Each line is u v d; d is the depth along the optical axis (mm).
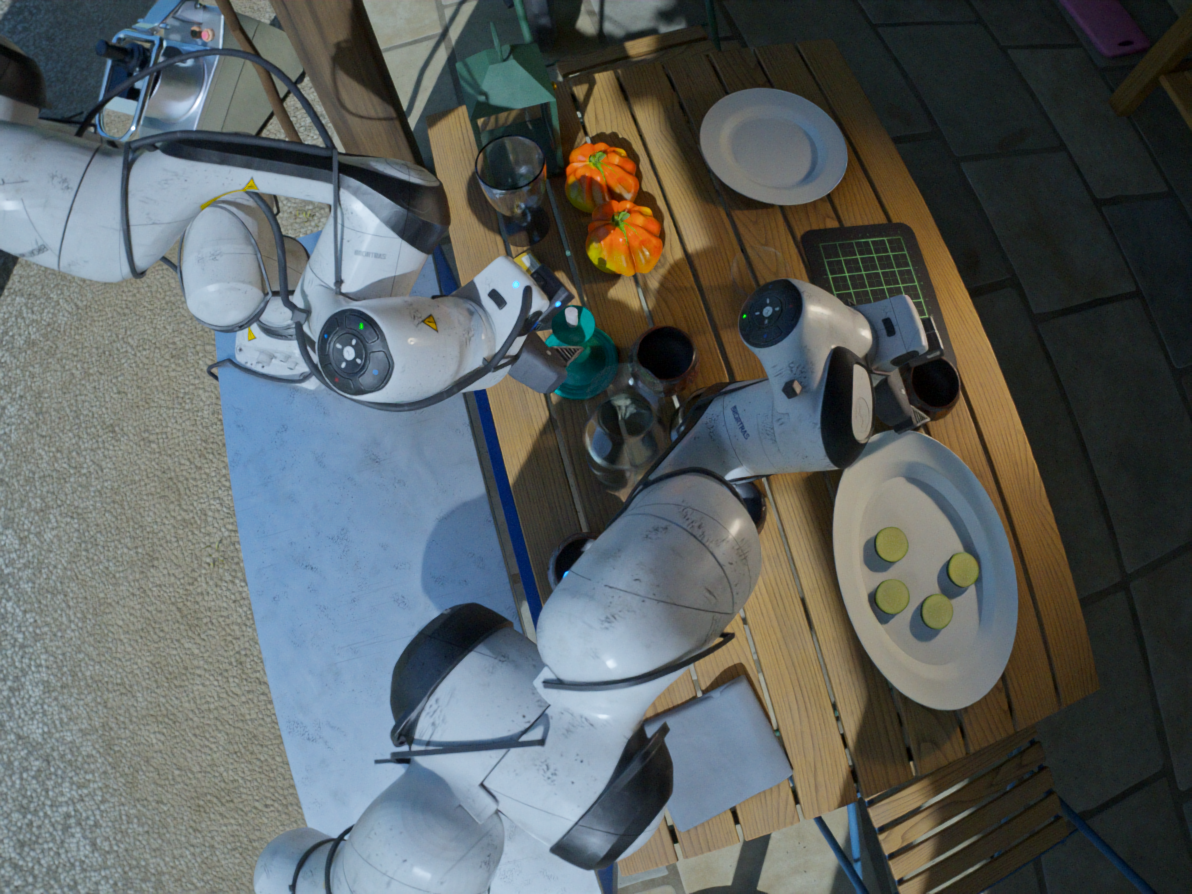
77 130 538
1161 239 1840
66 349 1751
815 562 904
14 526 1630
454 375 623
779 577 899
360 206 562
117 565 1611
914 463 913
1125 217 1854
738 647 880
